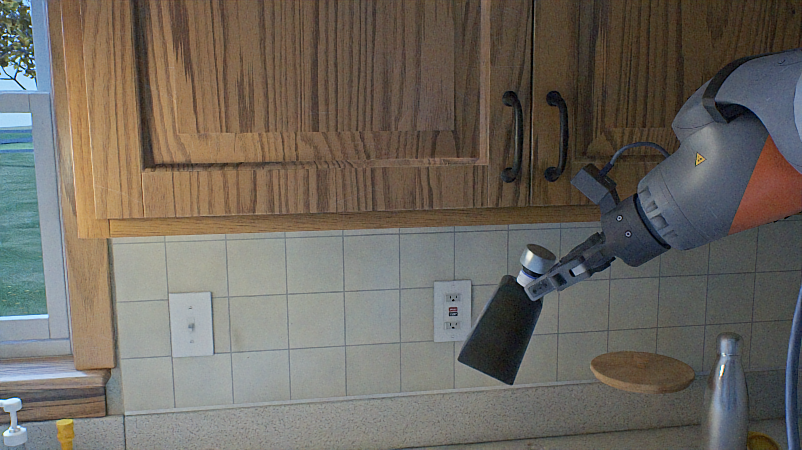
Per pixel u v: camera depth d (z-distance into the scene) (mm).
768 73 627
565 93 943
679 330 1377
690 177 742
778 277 1394
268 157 903
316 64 888
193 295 1215
